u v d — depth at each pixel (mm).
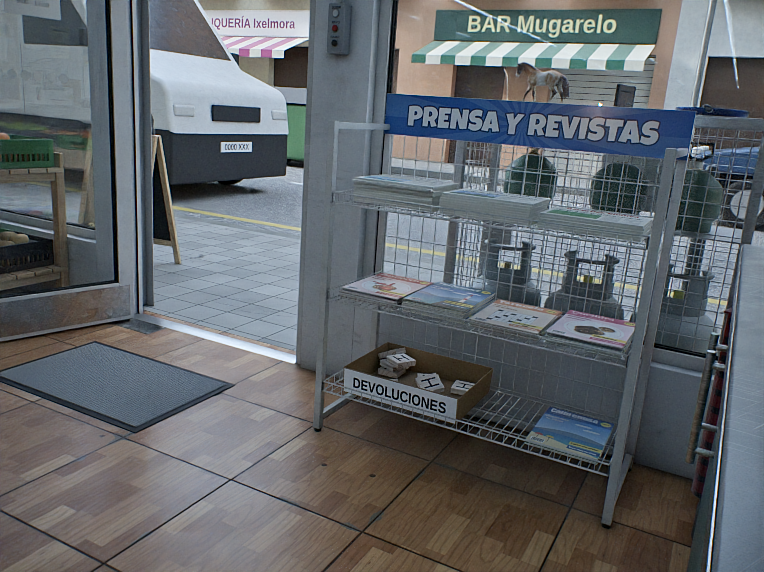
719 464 450
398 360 2378
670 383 2170
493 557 1731
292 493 1948
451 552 1738
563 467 2207
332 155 2086
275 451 2174
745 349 690
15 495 1848
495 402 2290
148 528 1747
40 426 2228
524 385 2409
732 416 523
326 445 2236
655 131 1980
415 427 2409
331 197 2120
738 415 526
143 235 3486
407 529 1820
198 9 8500
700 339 2257
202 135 7065
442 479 2081
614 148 2042
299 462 2118
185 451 2135
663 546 1833
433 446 2281
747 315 822
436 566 1681
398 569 1659
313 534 1770
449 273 2631
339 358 2775
